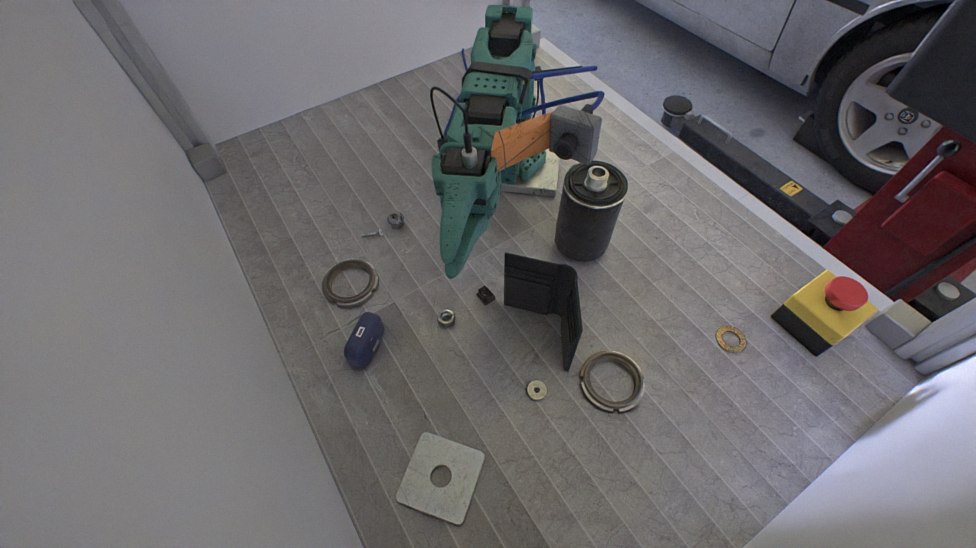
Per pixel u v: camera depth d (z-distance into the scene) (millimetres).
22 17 336
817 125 1874
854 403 521
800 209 1683
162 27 621
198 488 217
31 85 285
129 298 255
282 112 797
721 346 559
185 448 225
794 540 371
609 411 515
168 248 372
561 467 489
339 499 464
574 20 2596
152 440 202
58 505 136
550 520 462
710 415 516
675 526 457
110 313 226
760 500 469
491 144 369
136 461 183
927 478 306
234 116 757
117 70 559
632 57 2394
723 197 693
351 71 814
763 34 1874
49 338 173
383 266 633
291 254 646
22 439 137
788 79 1913
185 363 281
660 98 2208
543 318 586
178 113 672
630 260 633
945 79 800
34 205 213
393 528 460
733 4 1909
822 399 524
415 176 726
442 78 864
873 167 1778
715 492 474
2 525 117
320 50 759
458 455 490
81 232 243
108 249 264
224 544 212
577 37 2503
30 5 369
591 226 557
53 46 369
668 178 716
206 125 743
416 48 853
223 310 430
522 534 455
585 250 598
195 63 672
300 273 628
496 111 395
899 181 1131
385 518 465
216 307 413
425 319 587
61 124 297
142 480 180
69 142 294
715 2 1972
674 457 493
